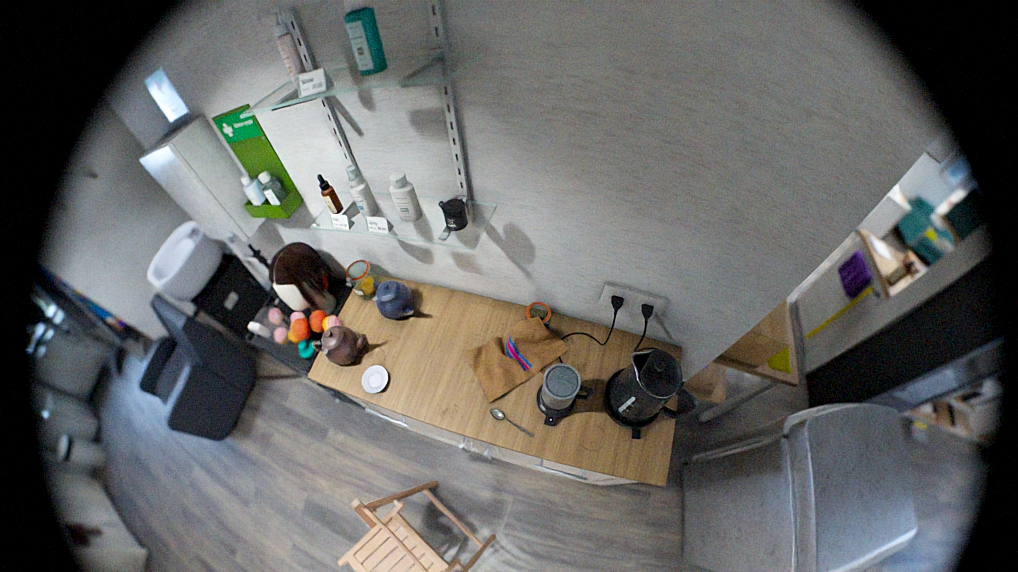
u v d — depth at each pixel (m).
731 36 0.230
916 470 1.374
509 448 0.841
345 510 1.546
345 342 0.877
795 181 0.369
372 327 1.004
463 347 0.967
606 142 0.462
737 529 0.999
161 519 1.366
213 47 0.308
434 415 0.880
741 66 0.260
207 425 1.461
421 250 0.903
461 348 0.966
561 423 0.866
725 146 0.382
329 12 0.291
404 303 0.951
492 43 0.343
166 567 1.207
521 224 0.708
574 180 0.557
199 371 1.356
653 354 0.708
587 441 0.843
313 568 1.381
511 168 0.570
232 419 1.677
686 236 0.584
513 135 0.499
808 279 2.217
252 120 0.507
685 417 1.748
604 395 0.874
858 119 0.223
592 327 0.989
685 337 0.908
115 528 1.106
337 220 0.622
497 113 0.463
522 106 0.440
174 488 1.490
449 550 1.474
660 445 0.830
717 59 0.268
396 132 0.535
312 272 0.935
